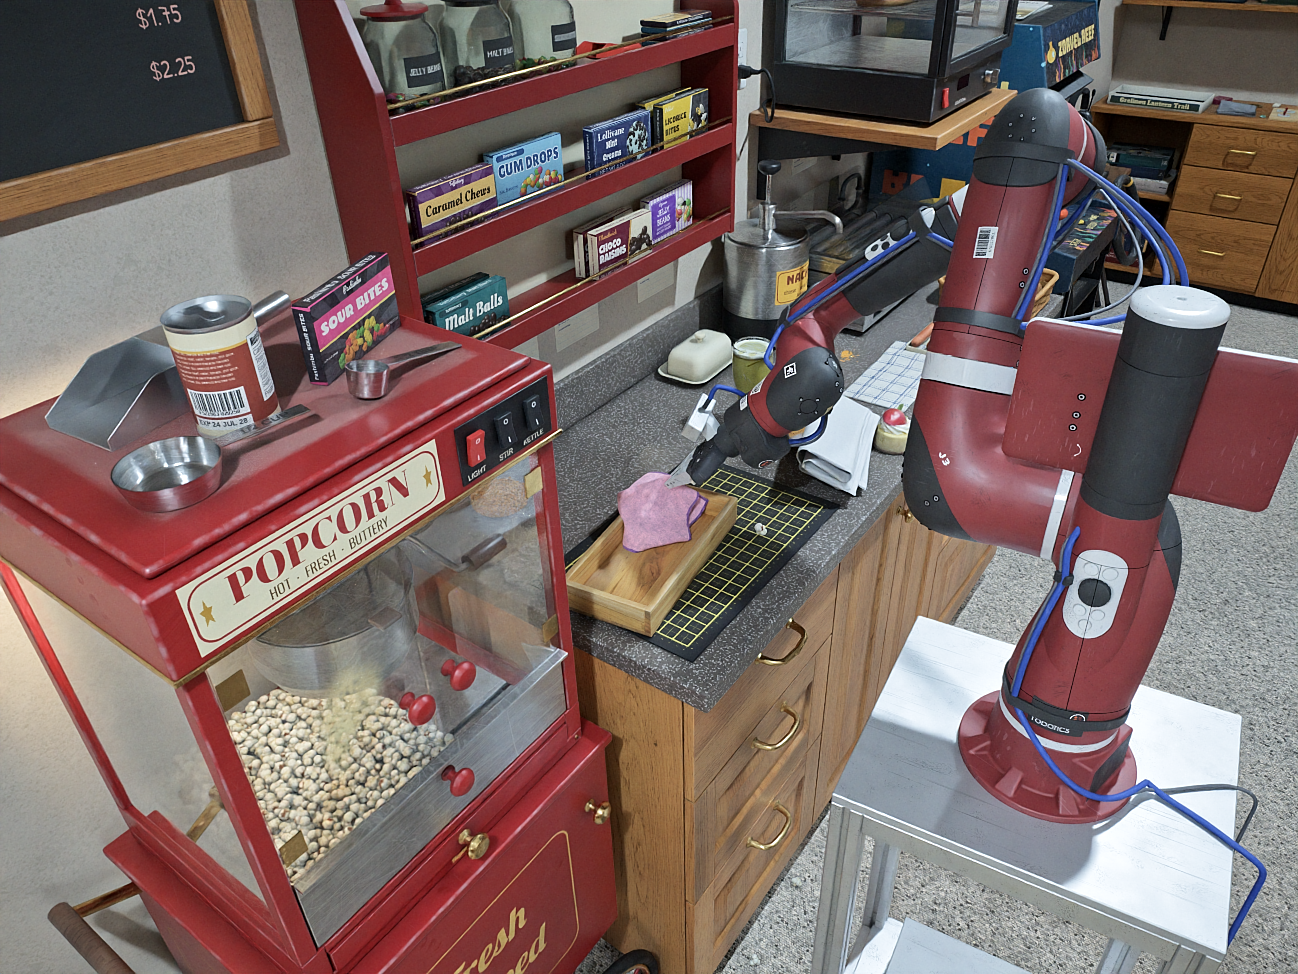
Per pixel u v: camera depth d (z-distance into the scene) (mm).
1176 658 2555
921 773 1183
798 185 2350
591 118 1640
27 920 1247
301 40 1170
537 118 1535
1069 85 2501
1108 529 965
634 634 1362
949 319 1099
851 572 1701
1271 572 2836
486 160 1421
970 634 1385
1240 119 4061
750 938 1938
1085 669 1046
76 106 986
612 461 1749
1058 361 959
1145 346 863
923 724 1248
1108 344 928
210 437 882
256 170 1182
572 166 1639
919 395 1140
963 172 2466
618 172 1559
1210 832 1102
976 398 1092
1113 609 1005
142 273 1107
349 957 1063
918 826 1120
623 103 1697
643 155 1643
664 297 2018
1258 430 901
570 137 1612
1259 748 2299
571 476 1711
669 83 1787
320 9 1125
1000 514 1078
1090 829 1110
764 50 2036
